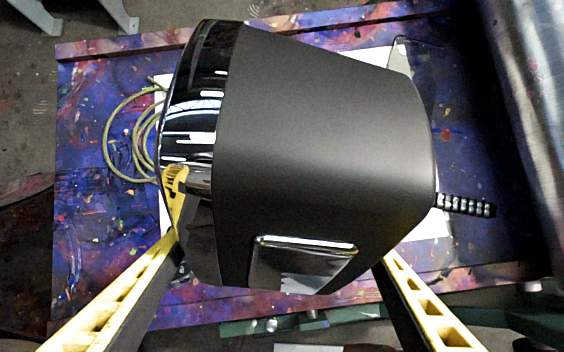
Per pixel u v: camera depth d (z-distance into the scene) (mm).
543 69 311
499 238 381
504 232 382
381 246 87
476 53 432
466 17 444
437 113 415
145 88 432
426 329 74
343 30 444
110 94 431
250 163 66
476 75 425
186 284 377
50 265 1220
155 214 396
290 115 70
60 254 388
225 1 1448
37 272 1215
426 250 379
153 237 390
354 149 70
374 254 92
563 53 302
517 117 338
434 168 73
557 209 304
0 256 1231
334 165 68
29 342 805
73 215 398
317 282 111
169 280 101
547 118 308
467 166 400
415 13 433
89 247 389
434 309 82
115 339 68
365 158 70
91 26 1436
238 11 1436
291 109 71
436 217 387
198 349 1146
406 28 442
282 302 360
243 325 450
